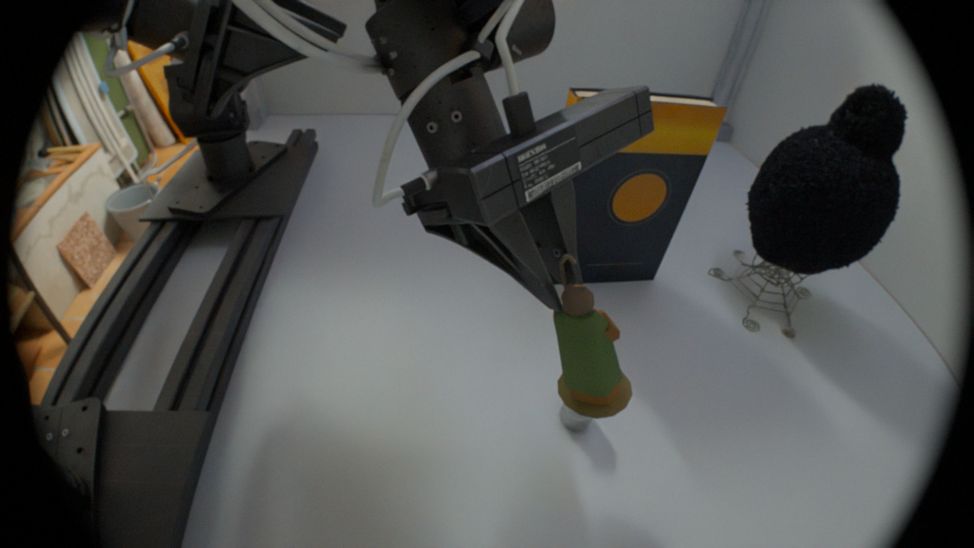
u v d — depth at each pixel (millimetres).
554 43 832
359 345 438
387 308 480
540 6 265
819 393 434
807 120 722
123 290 411
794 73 739
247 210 521
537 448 371
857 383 447
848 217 389
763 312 525
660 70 892
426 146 256
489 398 405
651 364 450
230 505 309
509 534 316
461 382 415
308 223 586
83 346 359
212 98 308
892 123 360
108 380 366
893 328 522
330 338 442
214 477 323
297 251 540
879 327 521
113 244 1823
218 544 286
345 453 353
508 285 525
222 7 285
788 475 362
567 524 324
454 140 247
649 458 371
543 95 906
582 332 253
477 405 398
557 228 261
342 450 354
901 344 500
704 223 671
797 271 470
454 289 512
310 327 450
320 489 328
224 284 435
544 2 267
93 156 1655
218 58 283
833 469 367
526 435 379
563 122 192
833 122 412
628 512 334
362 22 762
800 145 415
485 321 477
